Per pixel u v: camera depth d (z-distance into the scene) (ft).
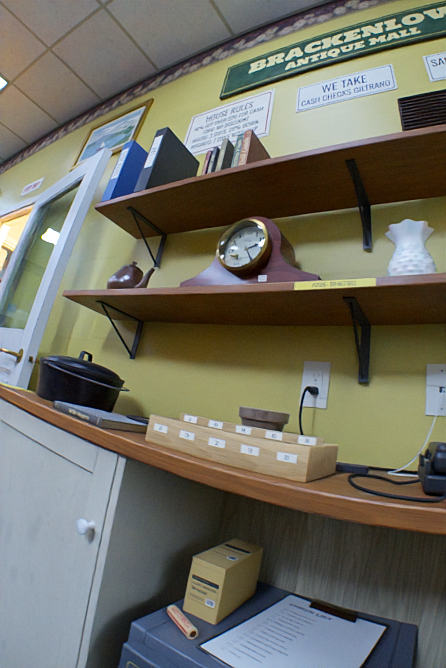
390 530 1.862
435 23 3.682
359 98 3.866
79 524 1.621
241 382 3.061
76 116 9.082
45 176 8.184
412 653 1.166
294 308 2.566
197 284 3.105
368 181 2.833
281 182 3.095
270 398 2.852
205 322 3.441
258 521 2.327
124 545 1.672
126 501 1.747
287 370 2.893
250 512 2.391
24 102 8.796
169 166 4.109
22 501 2.072
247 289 2.450
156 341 3.805
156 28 6.375
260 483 1.340
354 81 4.029
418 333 2.456
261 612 1.609
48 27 6.522
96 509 1.724
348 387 2.560
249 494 1.338
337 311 2.467
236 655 1.168
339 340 2.776
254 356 3.117
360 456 2.268
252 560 1.851
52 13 6.194
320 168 2.821
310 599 1.809
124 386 3.747
